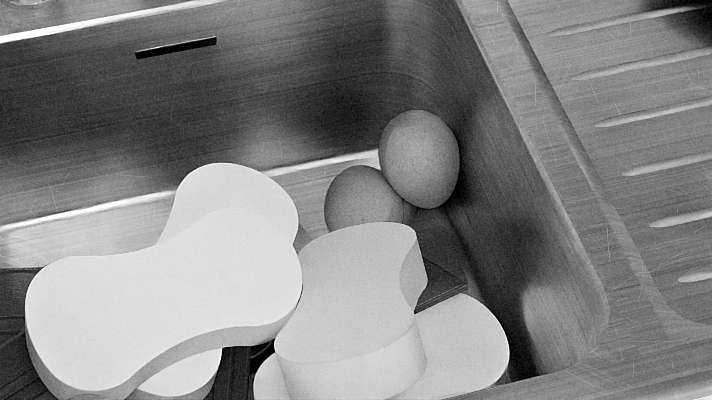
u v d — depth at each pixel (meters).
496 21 1.135
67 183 1.227
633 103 1.094
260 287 1.065
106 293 1.045
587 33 1.138
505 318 1.160
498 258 1.154
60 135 1.192
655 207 1.034
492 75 1.105
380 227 1.170
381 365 1.026
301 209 1.253
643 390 0.933
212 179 1.134
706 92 1.101
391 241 1.146
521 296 1.120
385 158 1.185
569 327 1.041
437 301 1.136
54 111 1.175
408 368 1.037
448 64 1.191
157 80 1.182
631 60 1.121
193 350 1.066
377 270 1.113
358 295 1.089
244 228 1.082
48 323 1.029
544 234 1.058
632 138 1.073
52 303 1.035
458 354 1.121
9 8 1.137
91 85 1.168
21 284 1.193
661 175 1.052
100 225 1.240
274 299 1.063
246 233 1.080
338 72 1.227
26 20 1.129
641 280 0.987
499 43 1.121
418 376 1.046
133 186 1.248
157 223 1.242
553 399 0.930
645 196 1.040
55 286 1.041
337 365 1.023
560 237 1.031
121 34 1.144
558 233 1.033
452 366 1.115
